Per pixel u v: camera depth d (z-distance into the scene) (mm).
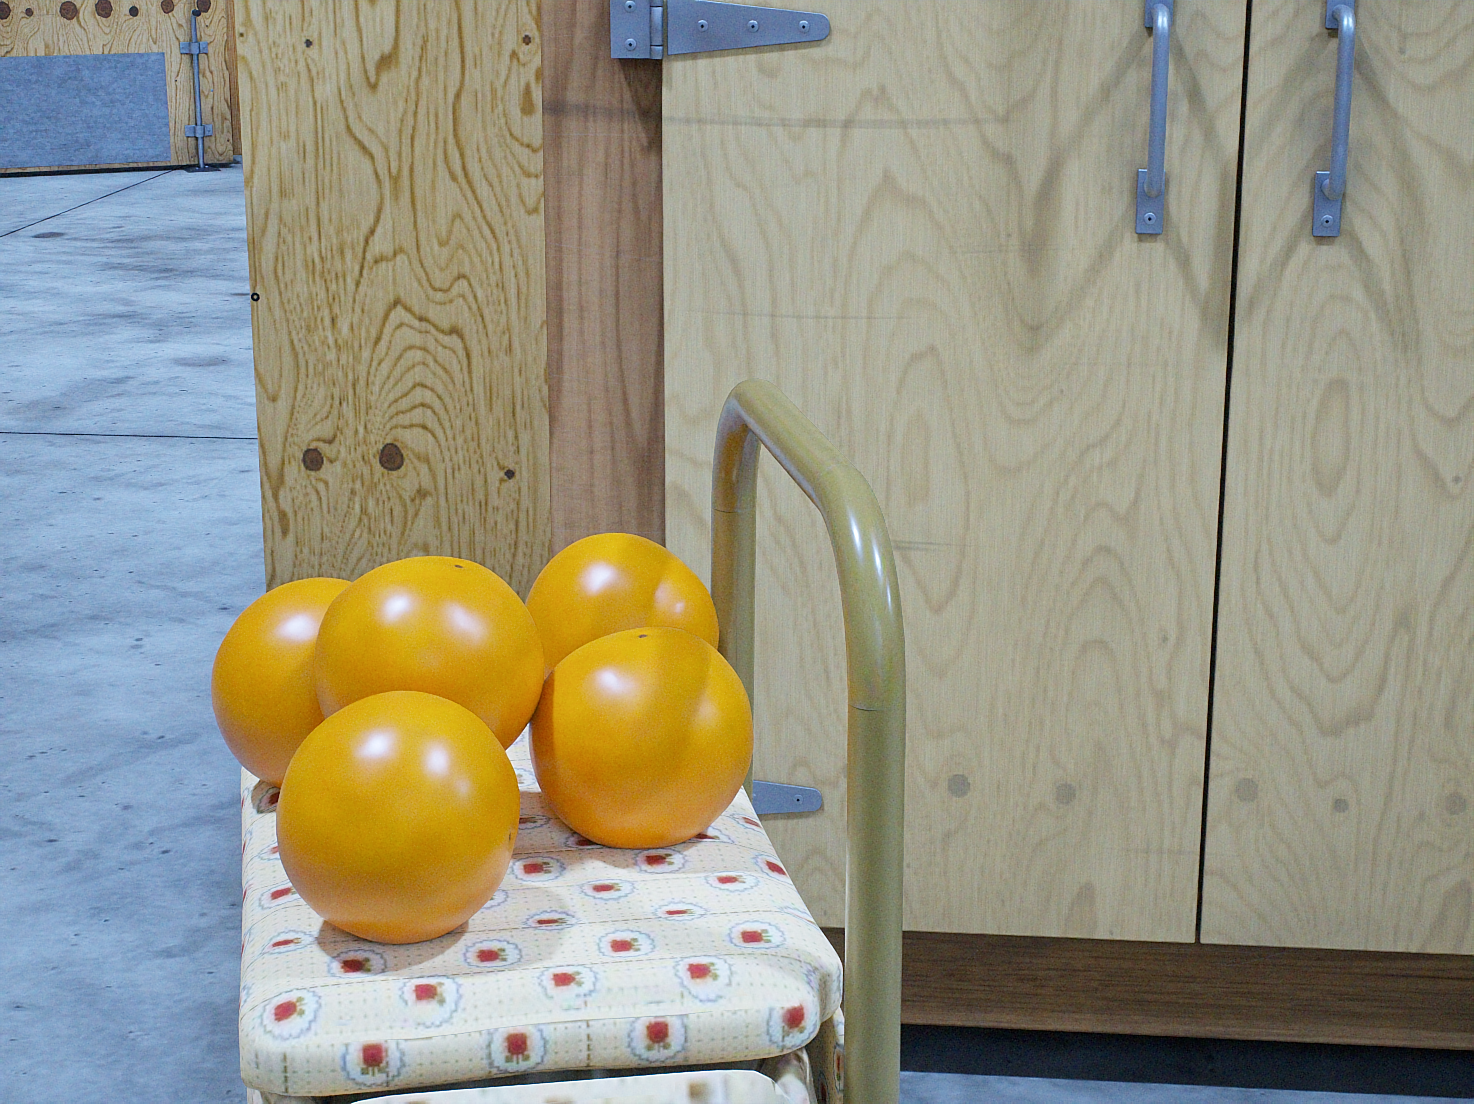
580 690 749
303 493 2252
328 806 673
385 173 2164
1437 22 1425
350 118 2154
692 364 1525
